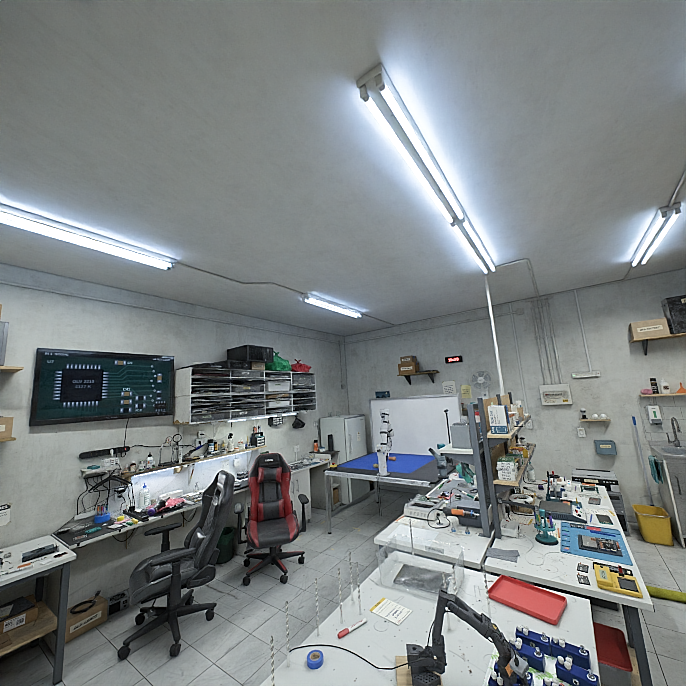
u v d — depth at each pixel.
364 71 1.205
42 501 2.499
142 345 3.274
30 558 2.084
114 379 2.969
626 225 2.548
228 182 1.760
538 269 3.399
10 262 2.506
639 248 2.958
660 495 3.585
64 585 2.070
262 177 1.738
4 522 2.318
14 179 1.637
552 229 2.535
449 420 4.418
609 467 3.863
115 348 3.069
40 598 2.370
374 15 1.029
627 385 3.840
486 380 4.728
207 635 2.315
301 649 1.128
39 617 2.175
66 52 1.078
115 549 2.836
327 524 3.928
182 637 2.311
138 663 2.100
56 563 2.033
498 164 1.755
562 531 1.932
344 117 1.398
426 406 4.634
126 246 2.332
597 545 1.716
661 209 2.305
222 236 2.322
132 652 2.198
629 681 1.370
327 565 3.176
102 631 2.428
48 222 1.978
